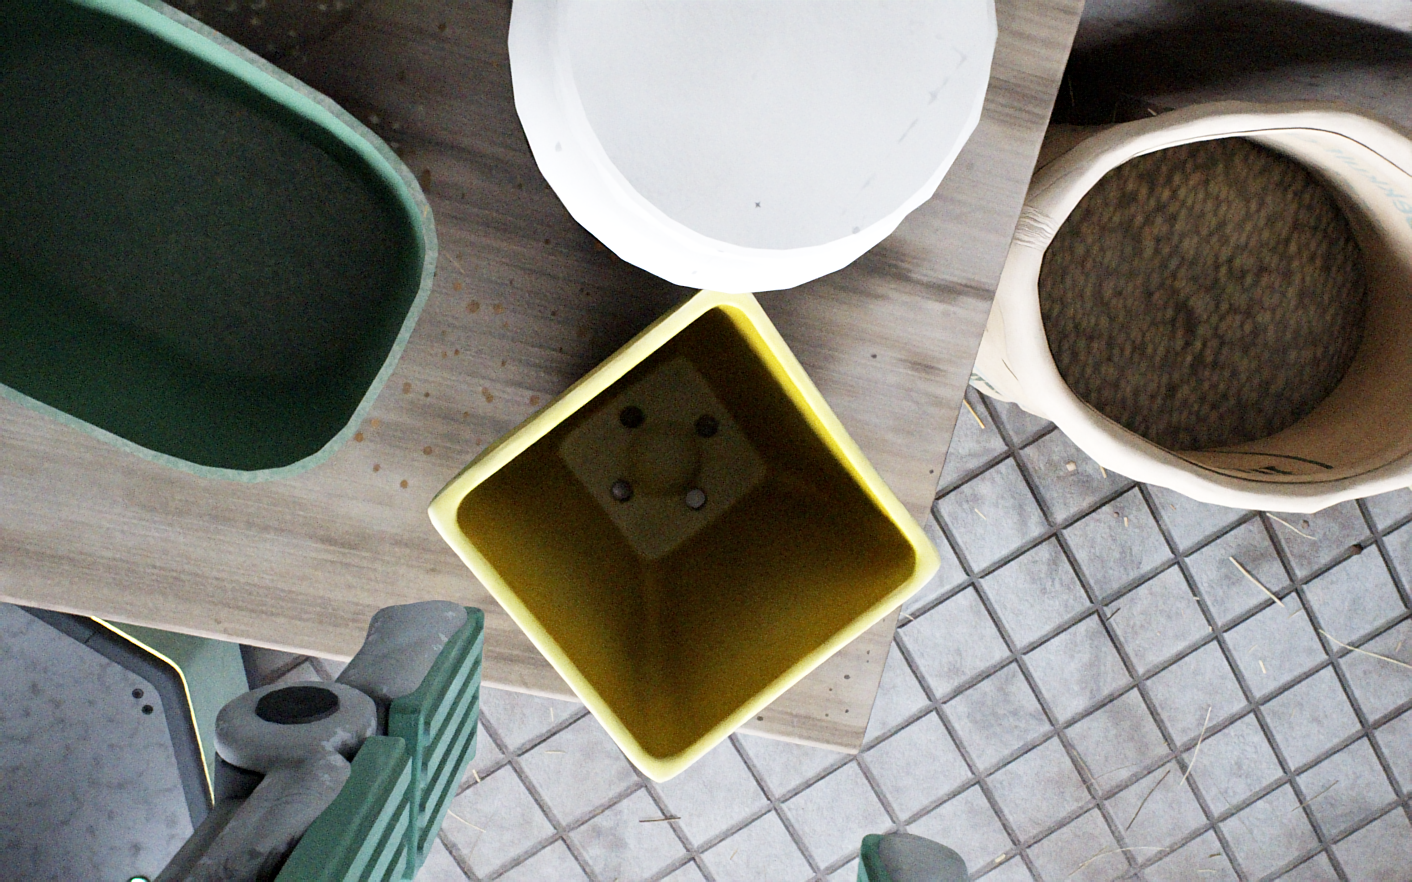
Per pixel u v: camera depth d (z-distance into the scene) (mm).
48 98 306
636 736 273
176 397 299
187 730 959
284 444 290
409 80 320
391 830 108
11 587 332
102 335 307
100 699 942
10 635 923
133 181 313
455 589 349
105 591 336
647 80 178
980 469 1288
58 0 280
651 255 212
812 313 348
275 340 326
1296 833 1436
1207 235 919
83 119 309
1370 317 952
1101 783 1386
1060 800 1383
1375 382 928
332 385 317
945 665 1329
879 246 346
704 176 182
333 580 344
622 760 1298
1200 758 1397
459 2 317
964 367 357
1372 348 945
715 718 275
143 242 316
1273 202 921
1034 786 1375
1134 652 1358
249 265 321
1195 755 1396
